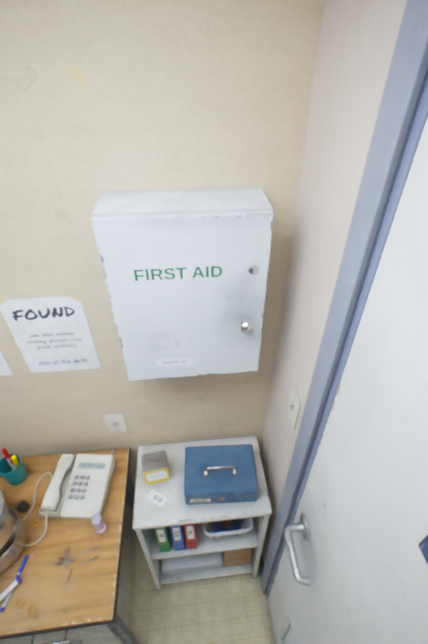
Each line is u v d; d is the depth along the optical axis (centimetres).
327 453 76.3
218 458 128.7
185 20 62.6
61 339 104.9
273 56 67.2
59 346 106.5
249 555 161.4
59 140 72.3
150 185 79.8
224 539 147.6
